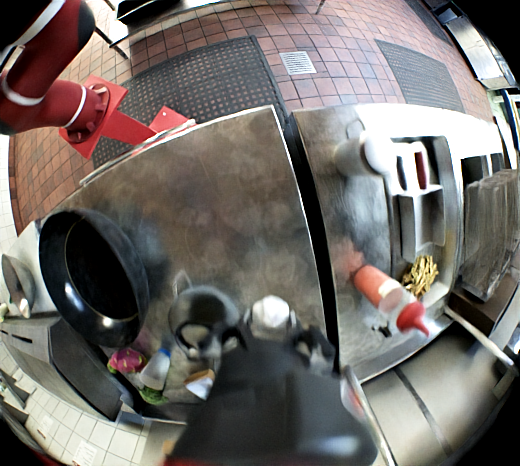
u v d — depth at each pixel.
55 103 0.210
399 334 0.433
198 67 0.992
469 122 0.270
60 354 0.287
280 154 0.324
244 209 0.345
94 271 0.363
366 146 0.219
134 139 0.676
